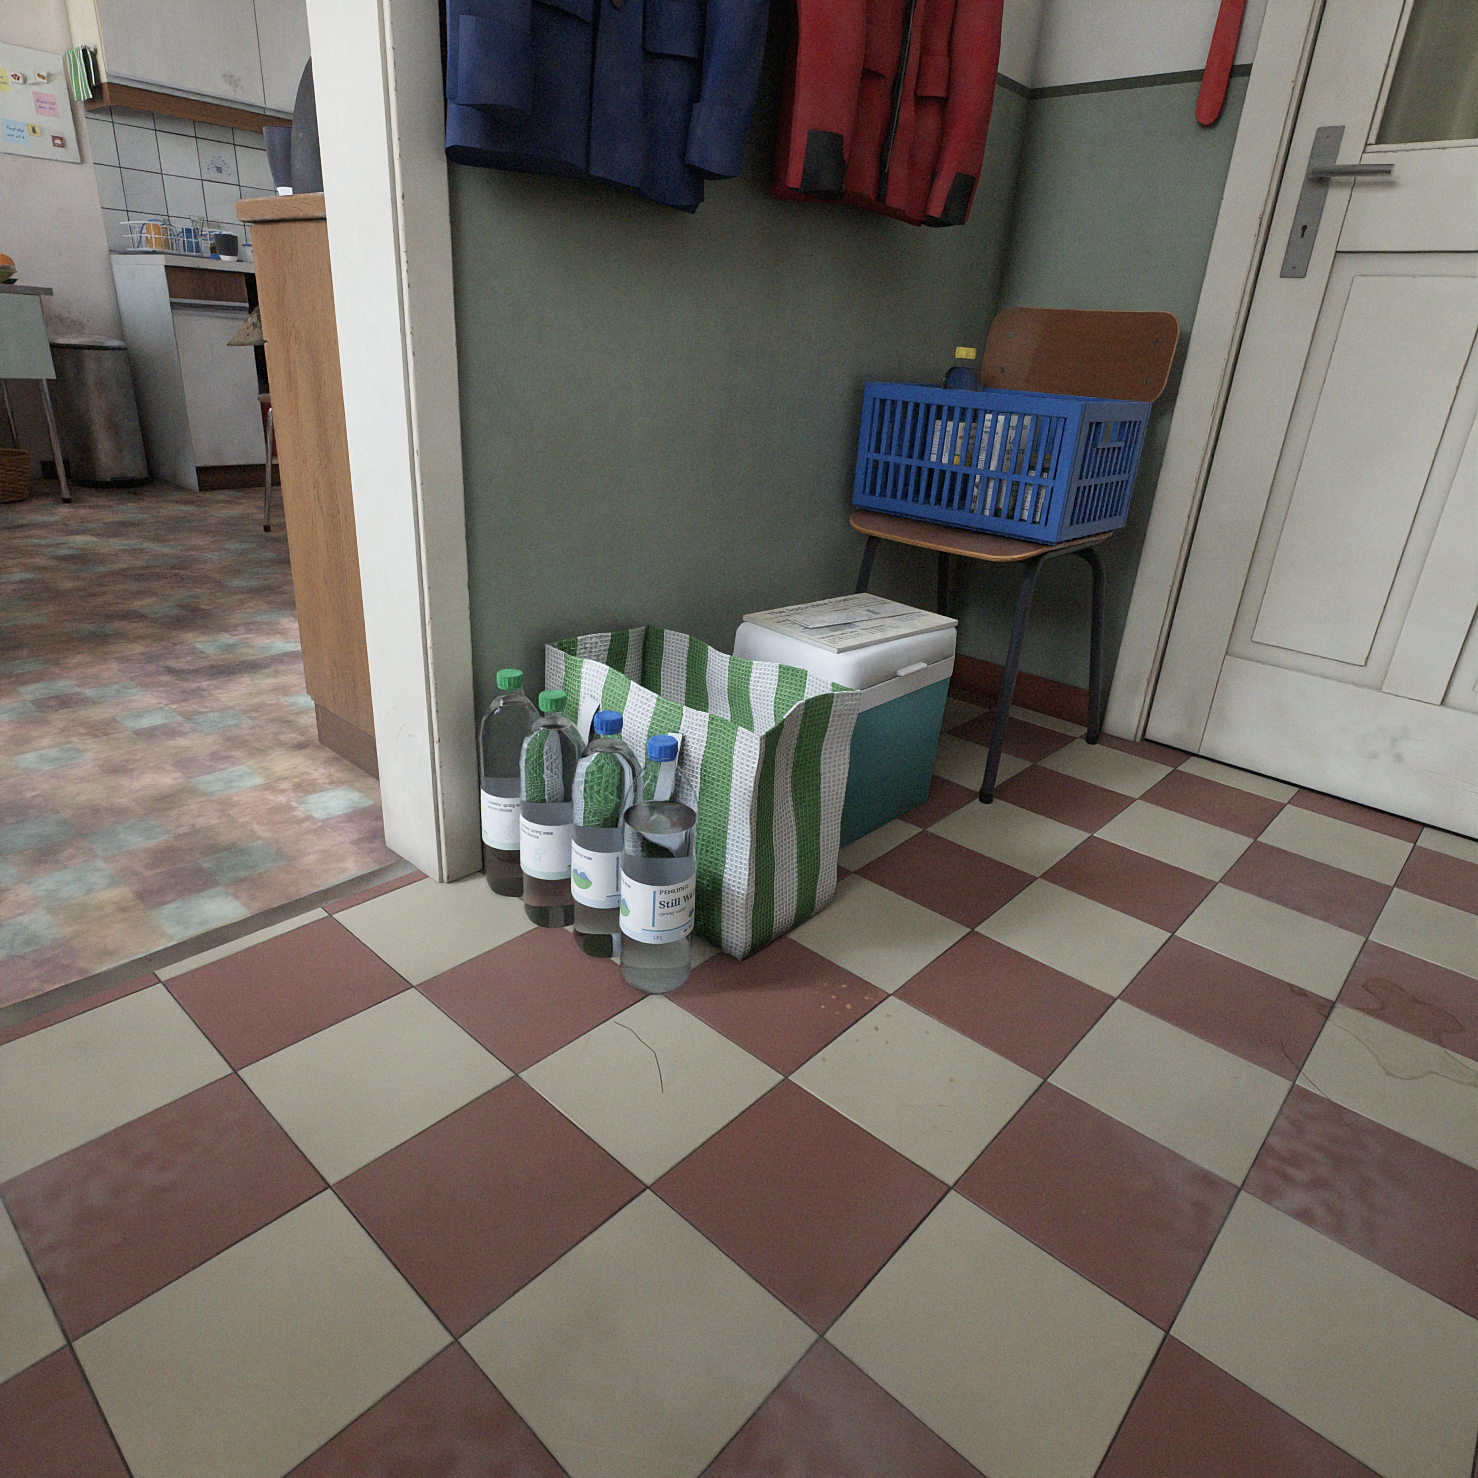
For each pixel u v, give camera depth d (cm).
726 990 114.4
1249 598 179.4
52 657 204.4
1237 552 177.7
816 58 119.9
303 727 178.4
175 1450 64.9
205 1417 66.9
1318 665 174.5
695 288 134.0
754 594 164.5
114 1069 96.6
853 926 128.7
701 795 115.1
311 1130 91.0
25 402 385.7
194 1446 65.2
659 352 132.7
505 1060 101.2
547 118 100.9
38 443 392.9
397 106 96.4
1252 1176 92.9
